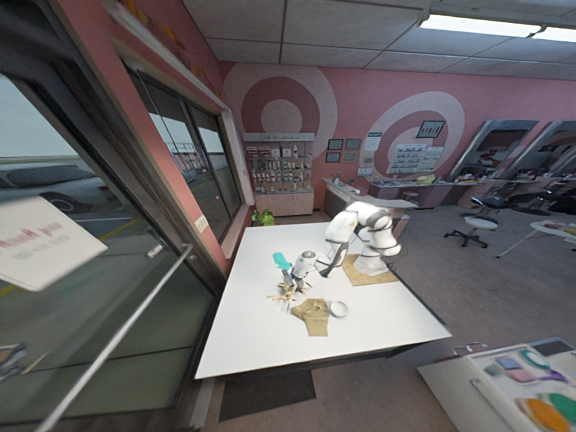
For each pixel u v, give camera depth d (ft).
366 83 7.468
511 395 2.054
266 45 5.389
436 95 8.199
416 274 6.117
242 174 7.626
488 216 11.068
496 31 4.492
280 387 3.256
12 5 1.316
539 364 2.262
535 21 4.315
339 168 10.191
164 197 2.622
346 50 5.703
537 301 5.010
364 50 5.733
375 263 3.112
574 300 5.030
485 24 4.231
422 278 5.929
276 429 2.781
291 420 2.871
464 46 5.545
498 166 11.336
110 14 1.885
